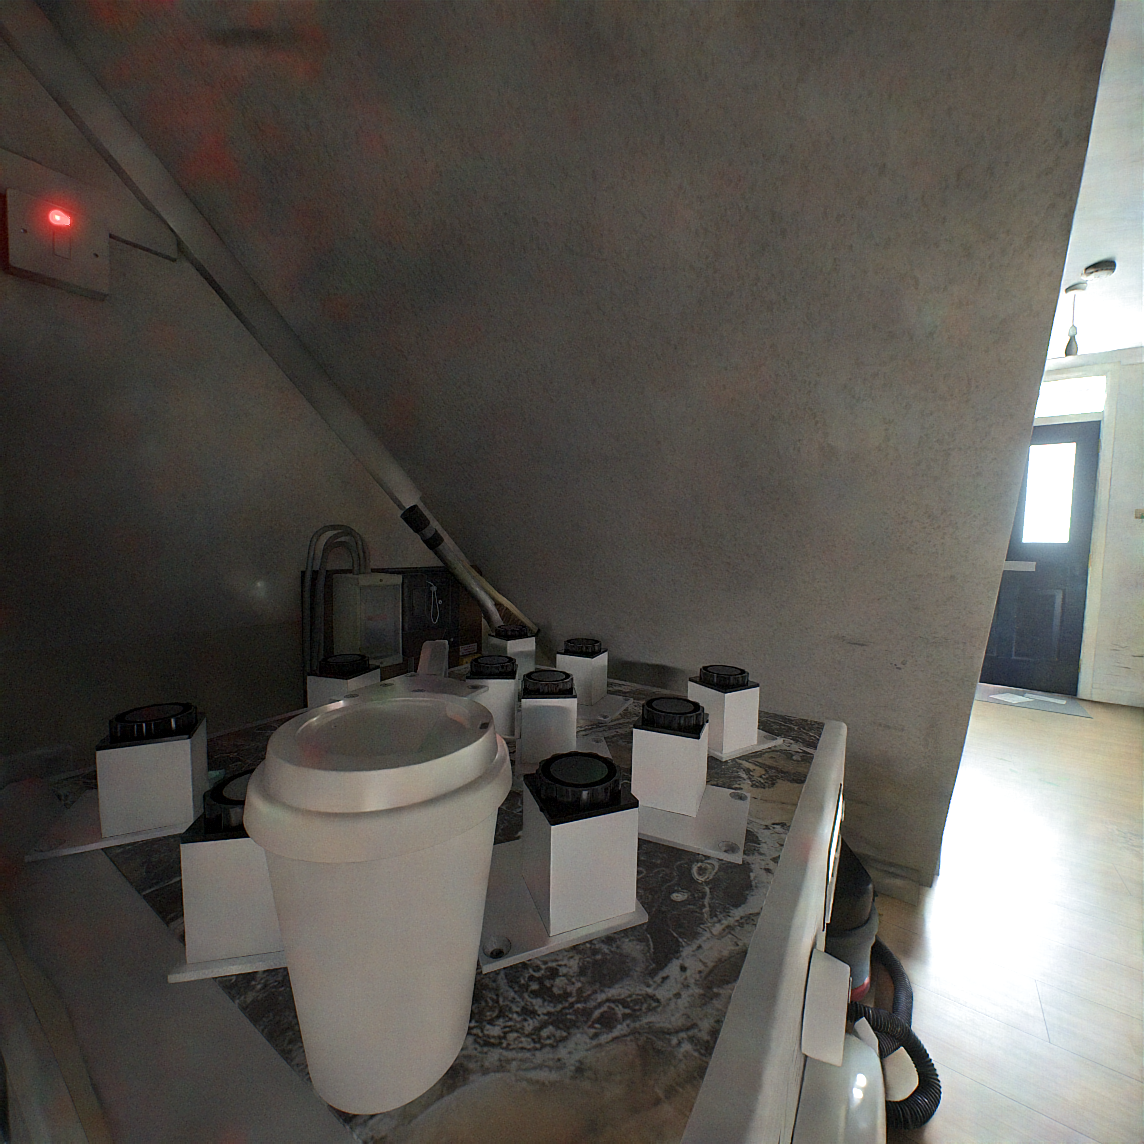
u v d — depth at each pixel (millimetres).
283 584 812
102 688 633
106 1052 180
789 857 308
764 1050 188
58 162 572
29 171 544
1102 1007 1088
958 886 1495
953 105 314
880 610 691
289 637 821
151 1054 180
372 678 494
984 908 1401
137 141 609
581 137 417
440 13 392
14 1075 182
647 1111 165
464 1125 159
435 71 425
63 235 554
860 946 1024
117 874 277
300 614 837
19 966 214
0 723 560
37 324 569
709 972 221
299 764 146
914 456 503
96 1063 176
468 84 422
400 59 429
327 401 827
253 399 760
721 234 428
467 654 1112
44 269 547
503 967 221
